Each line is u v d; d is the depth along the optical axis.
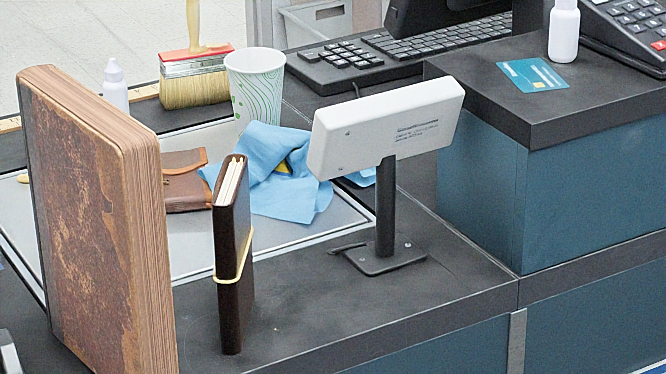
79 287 1.334
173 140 1.825
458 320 1.492
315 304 1.477
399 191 1.693
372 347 1.444
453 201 1.604
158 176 1.203
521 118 1.442
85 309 1.339
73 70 4.414
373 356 1.450
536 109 1.460
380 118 1.441
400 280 1.516
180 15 4.818
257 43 4.126
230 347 1.392
